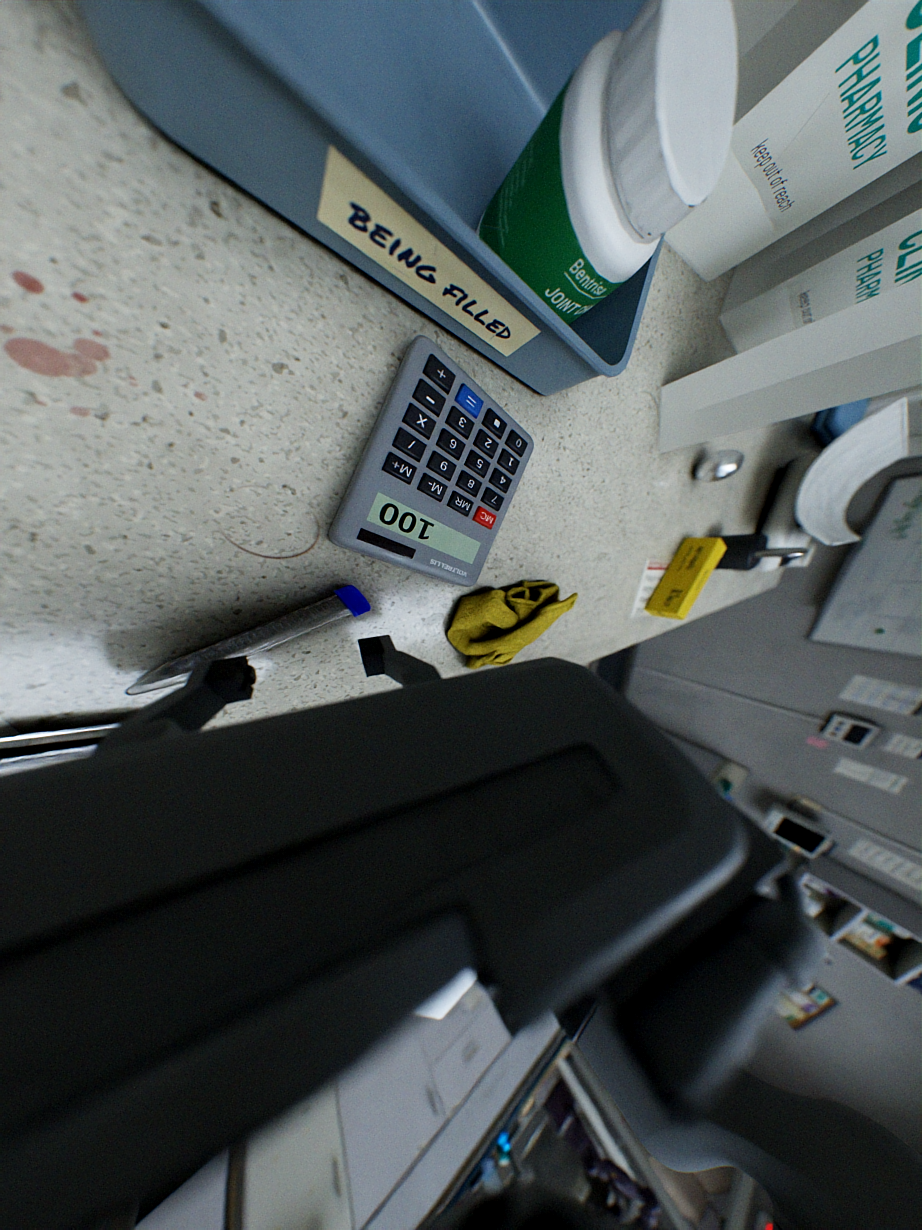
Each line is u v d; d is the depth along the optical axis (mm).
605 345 169
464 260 112
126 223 91
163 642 130
